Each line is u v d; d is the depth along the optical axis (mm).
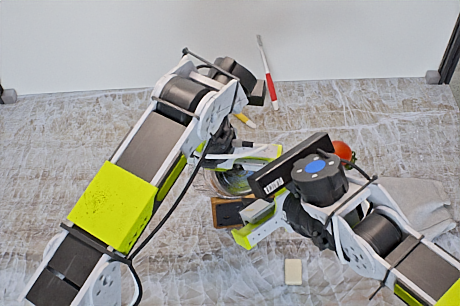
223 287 980
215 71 638
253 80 647
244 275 994
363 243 555
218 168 725
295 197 676
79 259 506
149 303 962
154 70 1248
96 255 506
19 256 1020
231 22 1141
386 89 1282
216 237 1044
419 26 1169
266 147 673
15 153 1177
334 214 555
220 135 642
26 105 1267
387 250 560
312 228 644
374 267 556
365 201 702
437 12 1136
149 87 1295
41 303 491
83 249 510
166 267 1006
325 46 1211
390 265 540
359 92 1276
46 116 1244
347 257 587
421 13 1138
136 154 547
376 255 551
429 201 1050
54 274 504
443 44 1217
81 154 1173
